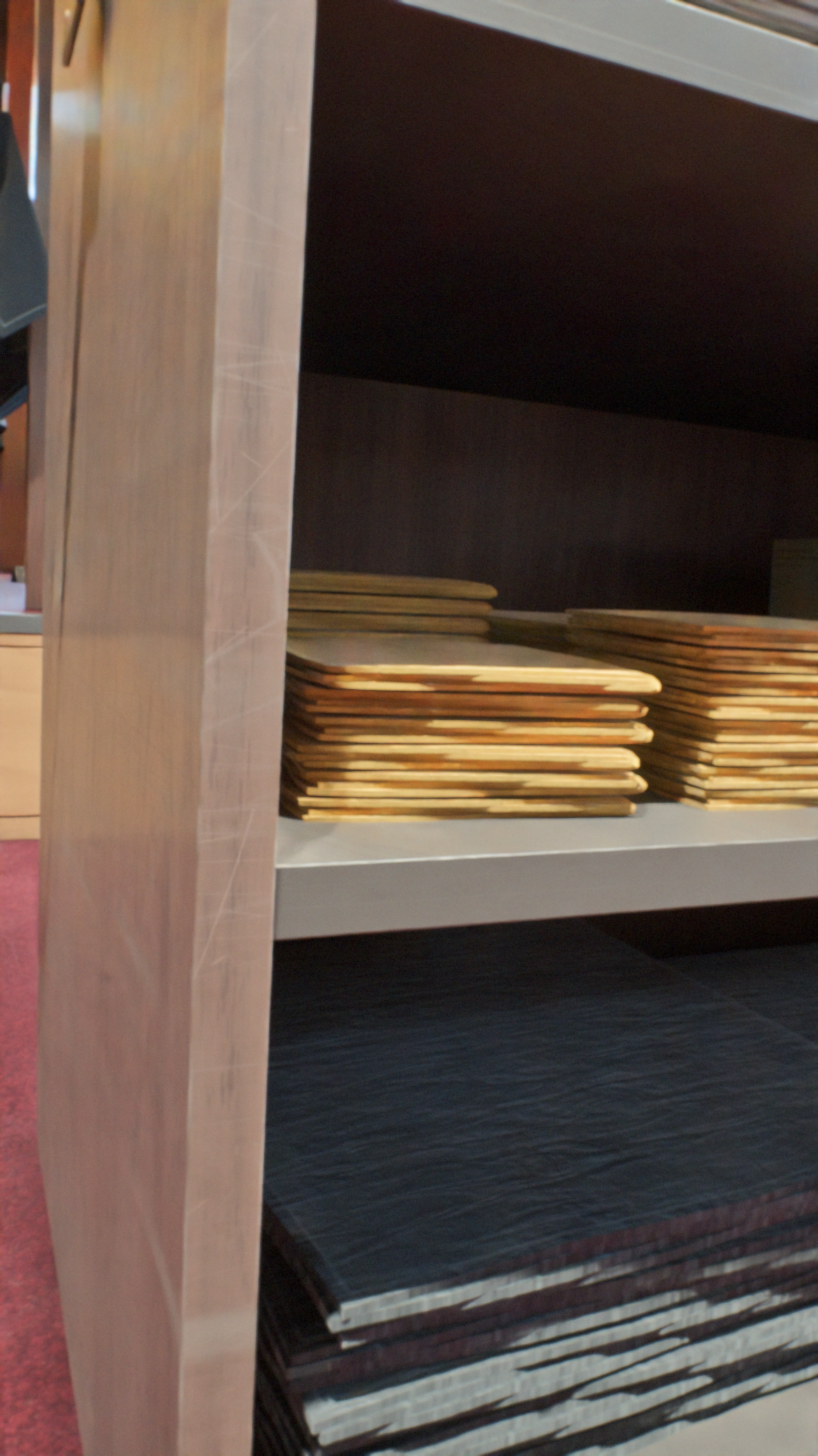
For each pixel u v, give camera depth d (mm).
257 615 282
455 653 413
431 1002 622
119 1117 418
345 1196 426
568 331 634
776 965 846
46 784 750
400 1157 455
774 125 335
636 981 676
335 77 321
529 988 651
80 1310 550
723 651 407
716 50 314
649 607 973
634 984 670
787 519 1018
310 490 837
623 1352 431
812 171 370
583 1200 434
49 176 1718
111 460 444
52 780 705
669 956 1041
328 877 305
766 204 405
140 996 371
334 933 309
